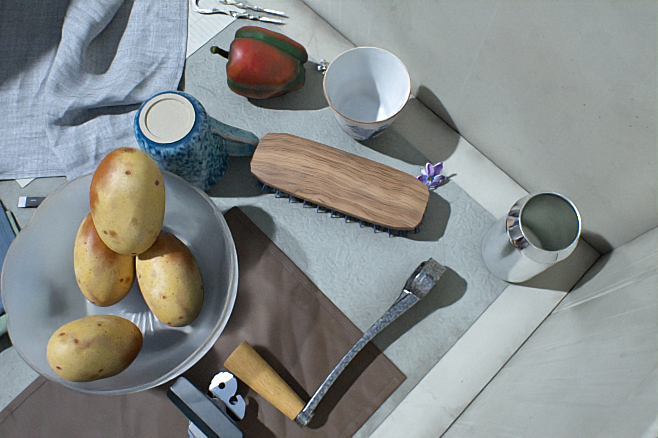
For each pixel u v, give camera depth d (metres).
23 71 0.668
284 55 0.600
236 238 0.601
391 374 0.556
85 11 0.662
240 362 0.530
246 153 0.621
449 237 0.601
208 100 0.656
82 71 0.650
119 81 0.644
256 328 0.571
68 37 0.651
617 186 0.499
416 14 0.543
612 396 0.284
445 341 0.567
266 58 0.594
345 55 0.580
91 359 0.460
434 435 0.540
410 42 0.586
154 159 0.548
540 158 0.557
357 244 0.600
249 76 0.600
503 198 0.616
